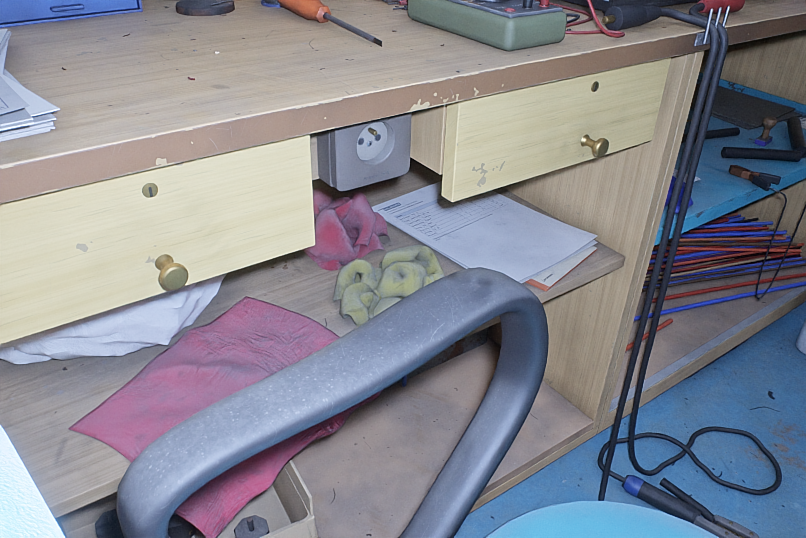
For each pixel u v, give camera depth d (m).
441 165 0.678
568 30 0.732
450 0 0.691
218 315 0.834
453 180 0.670
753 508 1.153
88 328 0.706
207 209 0.524
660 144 0.875
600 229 1.008
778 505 1.159
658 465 1.232
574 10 0.822
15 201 0.436
